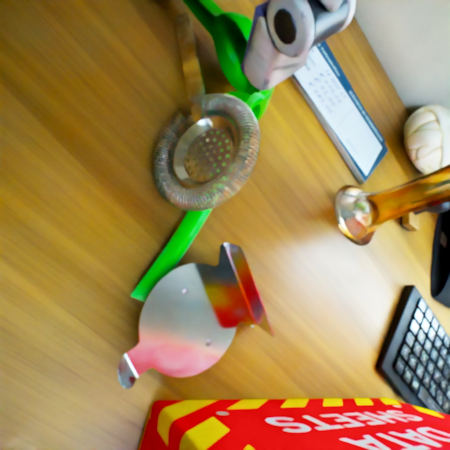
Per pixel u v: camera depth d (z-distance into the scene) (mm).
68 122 178
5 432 135
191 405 174
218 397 202
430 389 356
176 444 124
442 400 368
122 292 178
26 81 169
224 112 189
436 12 422
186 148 205
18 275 149
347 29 448
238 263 200
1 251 147
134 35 218
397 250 404
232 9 293
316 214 309
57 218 165
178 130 213
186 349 176
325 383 268
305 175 311
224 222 235
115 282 176
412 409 266
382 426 187
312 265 289
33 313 150
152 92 218
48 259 158
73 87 184
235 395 210
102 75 197
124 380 138
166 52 233
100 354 164
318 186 322
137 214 193
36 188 161
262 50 82
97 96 192
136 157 200
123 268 181
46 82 175
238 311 213
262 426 152
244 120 186
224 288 204
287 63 87
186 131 202
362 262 345
